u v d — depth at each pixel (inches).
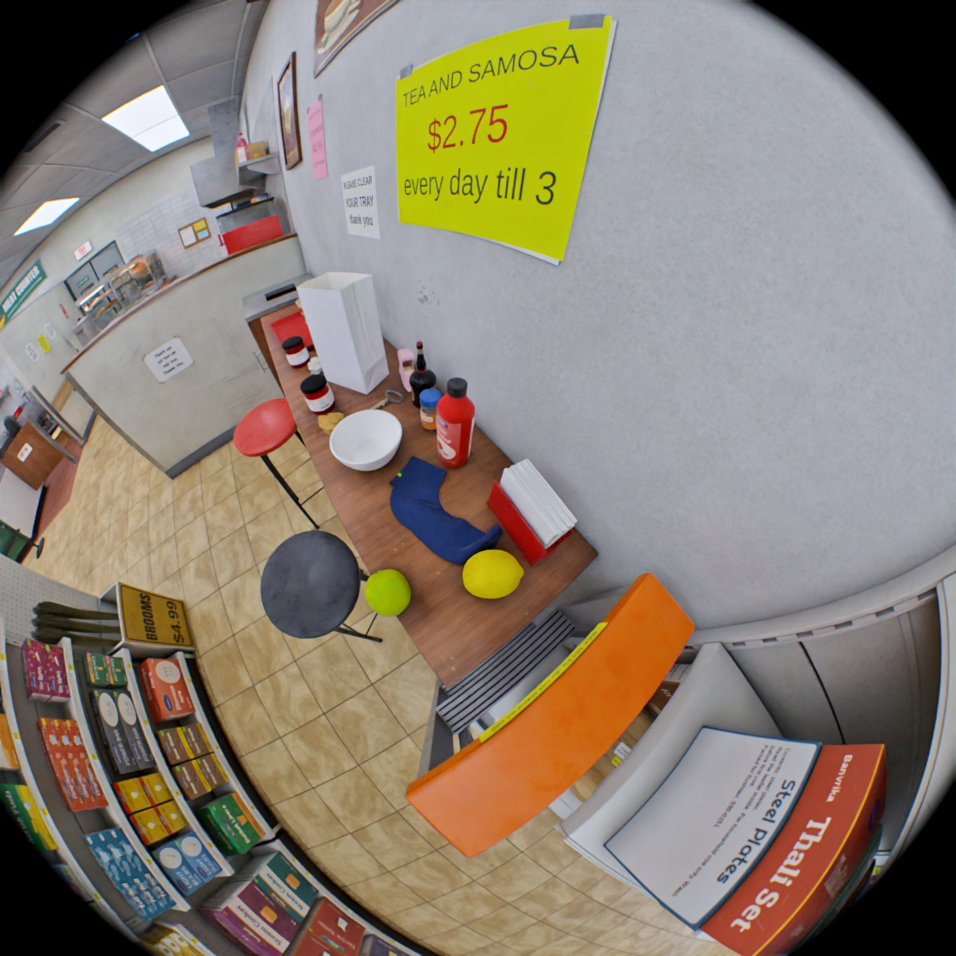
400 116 7.86
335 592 25.24
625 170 4.87
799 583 6.51
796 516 6.19
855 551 4.01
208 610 42.64
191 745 21.04
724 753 5.63
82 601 17.74
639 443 11.55
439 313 18.88
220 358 48.55
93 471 52.77
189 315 35.85
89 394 24.82
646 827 4.91
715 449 8.43
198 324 38.86
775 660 7.47
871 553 3.35
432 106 6.45
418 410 23.89
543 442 17.58
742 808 2.78
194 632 39.40
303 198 26.85
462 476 20.66
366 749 35.14
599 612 17.12
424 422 21.68
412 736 37.54
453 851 25.03
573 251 8.67
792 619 6.71
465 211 10.97
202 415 54.30
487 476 20.86
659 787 6.55
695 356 7.42
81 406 55.28
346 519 18.02
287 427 35.70
